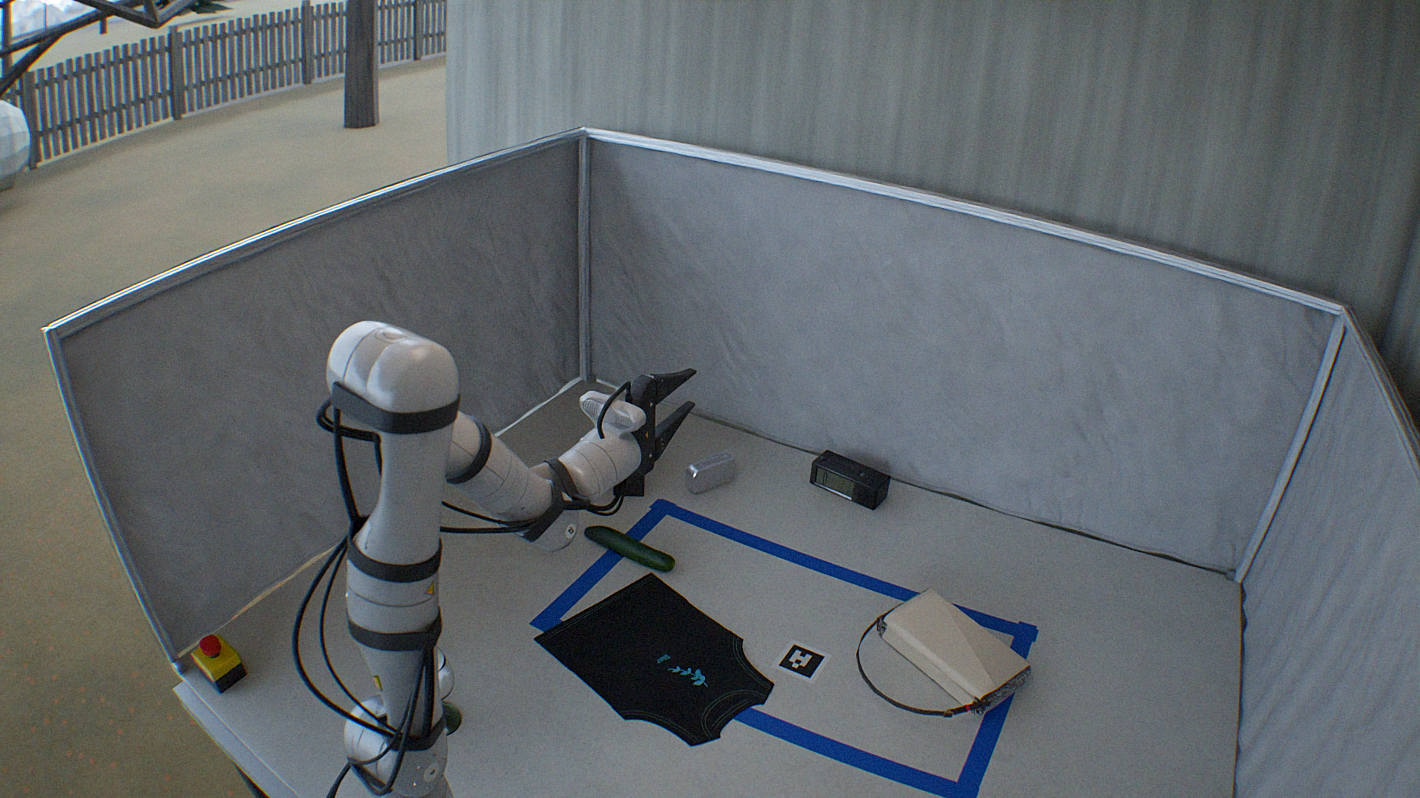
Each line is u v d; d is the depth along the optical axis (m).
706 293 1.885
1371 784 0.589
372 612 0.664
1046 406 1.598
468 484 0.783
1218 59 1.334
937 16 1.550
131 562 0.970
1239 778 1.014
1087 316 1.501
